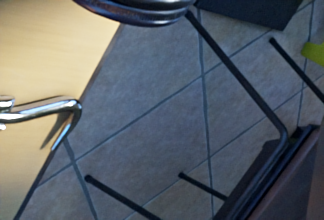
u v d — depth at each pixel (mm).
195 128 1999
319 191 111
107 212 1979
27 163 369
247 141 2305
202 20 1661
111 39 348
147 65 1632
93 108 1601
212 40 1542
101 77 1544
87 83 358
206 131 2062
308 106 2460
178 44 1660
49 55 325
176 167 2082
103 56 353
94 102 1588
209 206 2456
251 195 1470
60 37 322
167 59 1671
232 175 2411
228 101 2026
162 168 2026
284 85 2210
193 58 1746
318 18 2061
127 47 1535
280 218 1553
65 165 1678
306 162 1431
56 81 341
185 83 1799
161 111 1811
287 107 2341
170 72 1718
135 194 2020
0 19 290
